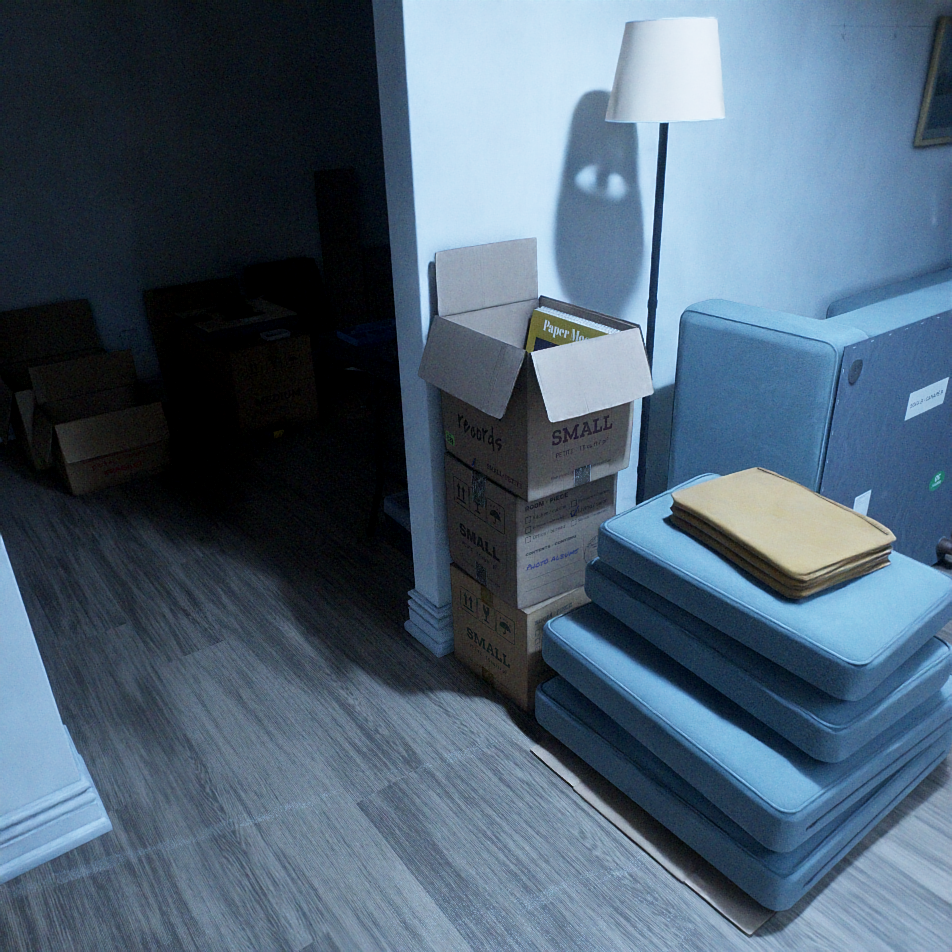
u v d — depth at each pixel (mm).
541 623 2002
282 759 1979
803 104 2490
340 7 4129
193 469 3501
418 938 1556
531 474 1765
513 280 1995
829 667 1437
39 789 1702
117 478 3370
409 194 1817
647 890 1632
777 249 2656
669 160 2232
